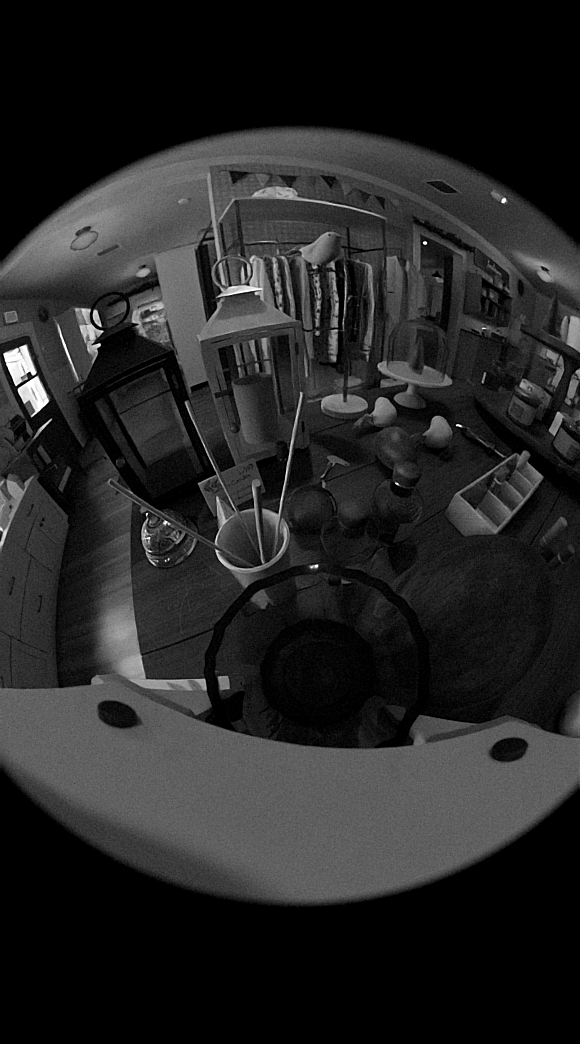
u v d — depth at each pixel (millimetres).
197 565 310
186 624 257
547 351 2515
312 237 1004
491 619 109
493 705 151
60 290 1033
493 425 514
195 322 2265
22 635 558
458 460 414
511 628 99
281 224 846
